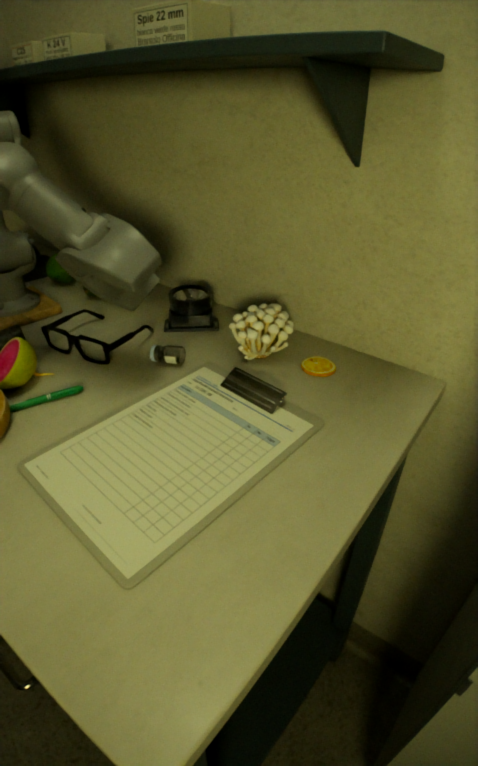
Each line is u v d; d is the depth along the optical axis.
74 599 0.376
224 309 0.885
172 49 0.491
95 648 0.340
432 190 0.572
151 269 0.564
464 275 0.594
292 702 0.879
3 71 0.705
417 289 0.644
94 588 0.386
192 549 0.424
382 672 1.084
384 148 0.586
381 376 0.685
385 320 0.698
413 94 0.532
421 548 0.856
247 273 0.830
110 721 0.294
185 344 0.763
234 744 0.808
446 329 0.643
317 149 0.644
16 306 0.816
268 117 0.668
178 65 0.587
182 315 0.789
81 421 0.584
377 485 0.496
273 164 0.699
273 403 0.602
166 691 0.314
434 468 0.759
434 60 0.466
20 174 0.538
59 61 0.612
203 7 0.532
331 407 0.617
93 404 0.616
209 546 0.427
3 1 0.914
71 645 0.341
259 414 0.595
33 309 0.837
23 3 0.877
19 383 0.623
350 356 0.735
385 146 0.584
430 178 0.567
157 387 0.653
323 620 1.037
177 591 0.386
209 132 0.745
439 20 0.475
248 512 0.462
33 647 0.337
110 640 0.346
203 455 0.528
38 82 0.927
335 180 0.649
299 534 0.440
